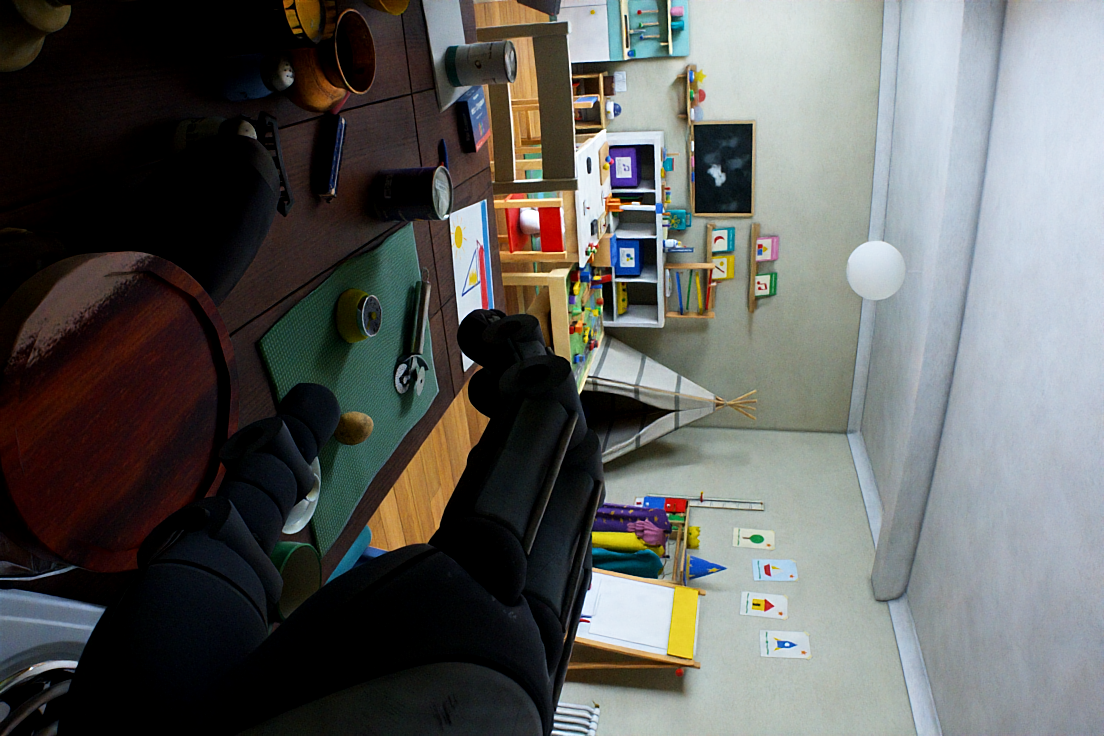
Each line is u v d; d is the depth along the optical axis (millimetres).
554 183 1595
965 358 3321
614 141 5039
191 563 116
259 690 94
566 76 1513
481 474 132
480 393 211
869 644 3942
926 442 3711
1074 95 2196
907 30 4328
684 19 4895
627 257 5426
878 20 4606
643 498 5341
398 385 1056
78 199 498
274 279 754
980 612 2921
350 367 921
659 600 4062
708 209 5489
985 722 2746
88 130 502
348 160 896
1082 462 2127
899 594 4185
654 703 3750
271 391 756
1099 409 2036
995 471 2871
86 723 90
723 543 4914
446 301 1246
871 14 4601
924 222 4072
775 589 4450
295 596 687
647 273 5590
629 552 4513
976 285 3180
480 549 116
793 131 5087
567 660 155
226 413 306
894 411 4745
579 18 4782
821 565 4601
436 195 963
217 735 88
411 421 1108
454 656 104
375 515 2587
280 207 708
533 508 133
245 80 624
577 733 3617
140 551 134
